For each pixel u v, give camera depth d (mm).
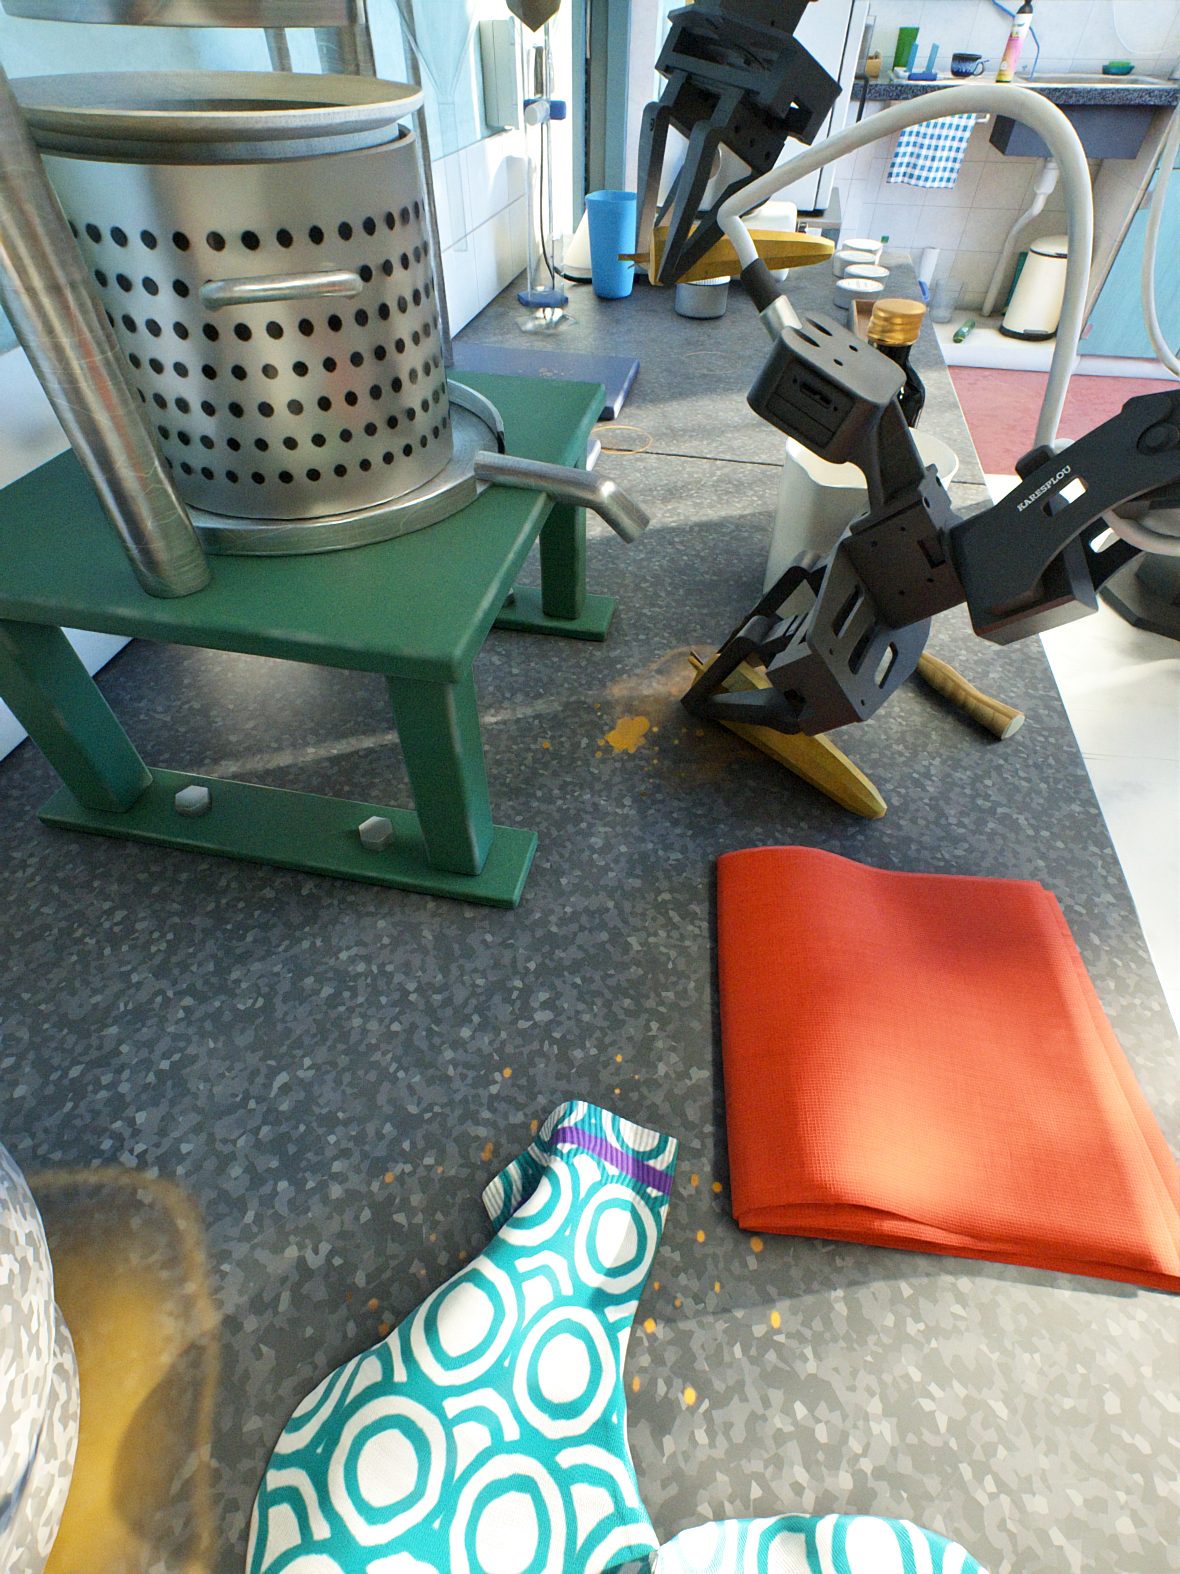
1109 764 536
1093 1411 210
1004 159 3141
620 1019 287
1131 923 320
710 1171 250
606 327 879
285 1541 187
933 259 3323
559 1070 273
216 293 206
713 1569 181
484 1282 207
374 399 260
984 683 431
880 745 394
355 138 223
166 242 214
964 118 2629
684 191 432
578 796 366
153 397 250
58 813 344
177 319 229
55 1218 239
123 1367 214
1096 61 2904
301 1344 218
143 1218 239
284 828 340
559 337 851
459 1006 290
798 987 276
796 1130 239
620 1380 211
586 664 439
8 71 340
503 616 457
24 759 379
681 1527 193
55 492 292
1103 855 345
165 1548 190
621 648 450
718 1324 222
